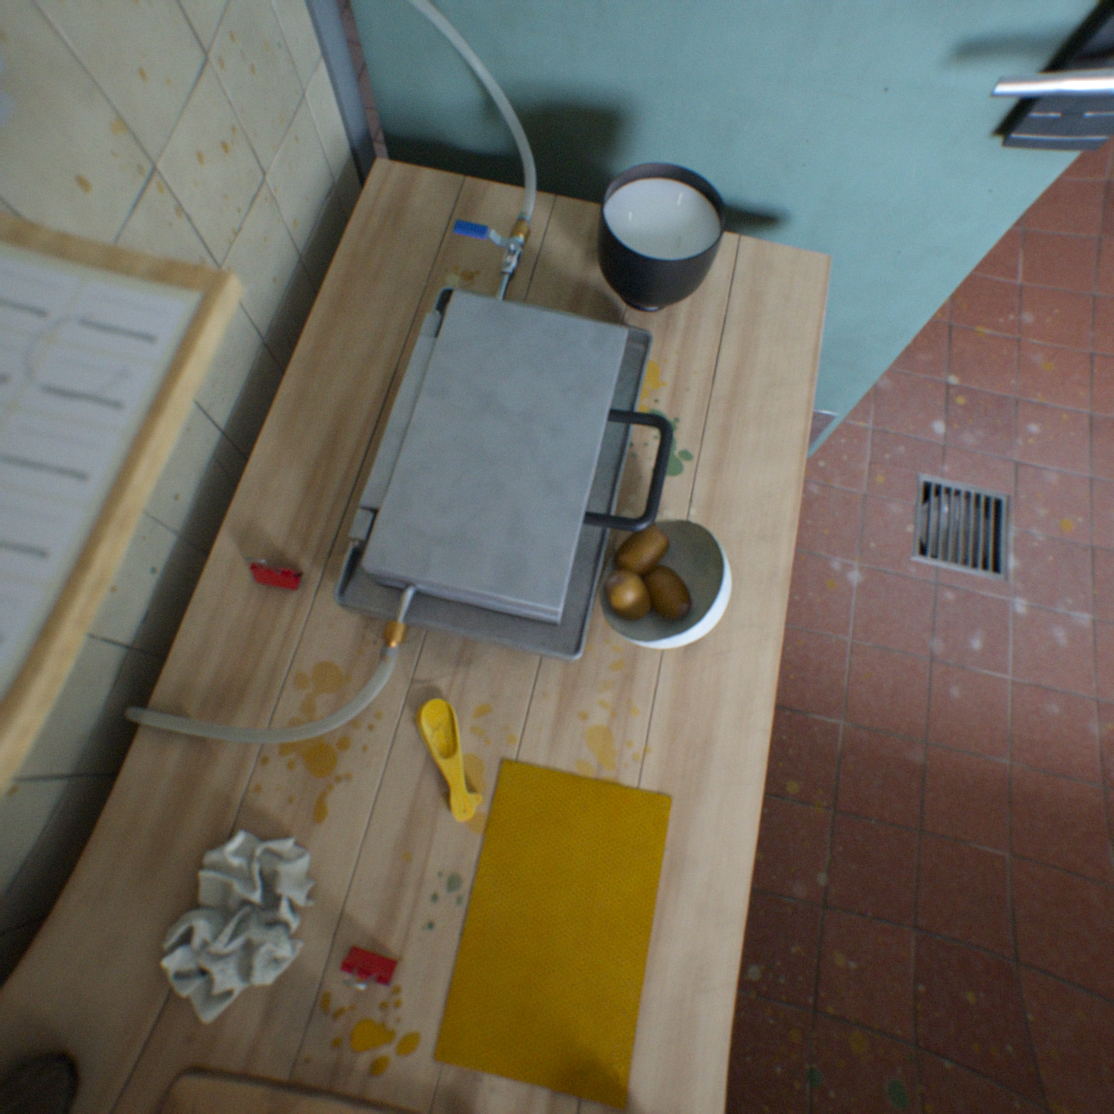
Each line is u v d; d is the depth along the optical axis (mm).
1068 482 1880
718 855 792
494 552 789
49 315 427
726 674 857
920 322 1301
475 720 828
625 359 970
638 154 1103
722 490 934
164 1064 716
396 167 1085
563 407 851
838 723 1653
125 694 882
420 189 1073
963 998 1488
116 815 780
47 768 778
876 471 1866
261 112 881
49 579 376
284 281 1034
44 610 371
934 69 898
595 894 773
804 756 1626
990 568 1793
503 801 799
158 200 739
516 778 807
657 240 904
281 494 907
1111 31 840
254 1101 693
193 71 758
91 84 649
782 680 1680
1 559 379
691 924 769
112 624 824
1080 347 2019
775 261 1057
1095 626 1756
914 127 963
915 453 1888
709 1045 734
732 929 769
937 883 1552
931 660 1712
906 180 1037
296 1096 694
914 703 1676
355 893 765
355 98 1090
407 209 1060
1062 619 1758
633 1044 729
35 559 380
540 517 805
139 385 415
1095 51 853
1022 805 1612
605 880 778
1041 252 2122
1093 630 1754
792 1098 1420
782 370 997
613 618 834
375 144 2151
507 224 1058
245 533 888
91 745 839
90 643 794
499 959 749
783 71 931
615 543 904
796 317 1027
